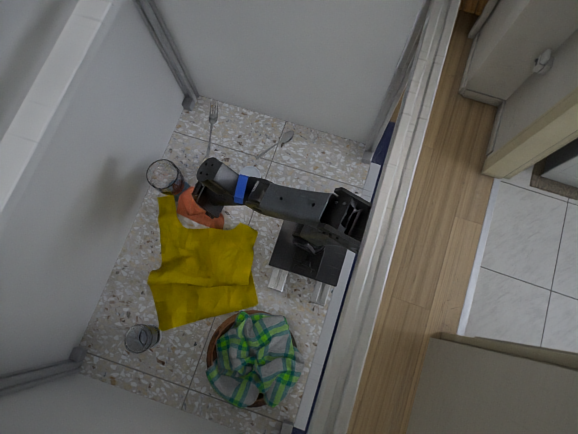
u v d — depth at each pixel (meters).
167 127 1.110
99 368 0.992
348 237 0.624
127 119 0.908
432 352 1.644
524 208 1.891
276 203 0.736
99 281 1.006
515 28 1.563
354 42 0.748
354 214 0.718
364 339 0.351
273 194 0.752
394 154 0.396
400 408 1.672
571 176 1.835
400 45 0.717
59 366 0.903
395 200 0.385
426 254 1.837
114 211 0.973
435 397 1.465
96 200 0.886
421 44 0.429
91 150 0.816
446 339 1.663
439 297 1.787
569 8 1.411
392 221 0.378
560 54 1.540
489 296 1.788
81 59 0.408
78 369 0.983
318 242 0.826
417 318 1.765
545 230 1.864
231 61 0.949
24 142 0.383
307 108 1.050
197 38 0.902
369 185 1.114
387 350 1.731
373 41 0.729
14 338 0.766
